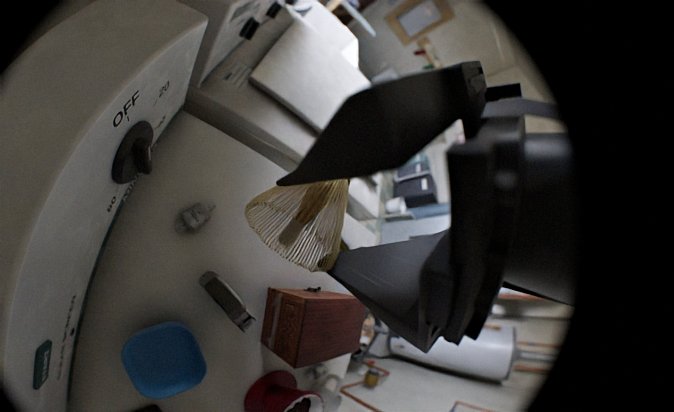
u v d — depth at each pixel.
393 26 1.862
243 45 0.345
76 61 0.069
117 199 0.185
